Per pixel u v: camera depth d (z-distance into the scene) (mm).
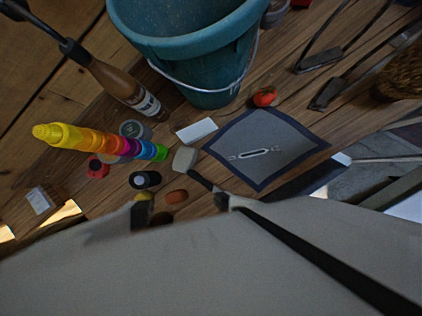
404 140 897
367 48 228
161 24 183
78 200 391
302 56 217
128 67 237
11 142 241
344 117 237
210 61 143
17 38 151
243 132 278
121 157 298
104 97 254
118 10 135
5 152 250
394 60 176
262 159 270
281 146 261
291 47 255
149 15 168
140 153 237
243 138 278
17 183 315
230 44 129
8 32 145
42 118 236
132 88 197
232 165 283
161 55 131
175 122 315
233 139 283
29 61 171
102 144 167
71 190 397
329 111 242
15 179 314
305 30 250
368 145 945
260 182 270
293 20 254
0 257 668
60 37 105
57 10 151
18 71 173
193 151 268
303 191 763
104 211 368
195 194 305
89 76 222
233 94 248
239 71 187
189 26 201
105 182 366
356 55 232
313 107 242
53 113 239
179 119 312
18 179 313
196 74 164
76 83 220
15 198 368
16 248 679
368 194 948
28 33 153
